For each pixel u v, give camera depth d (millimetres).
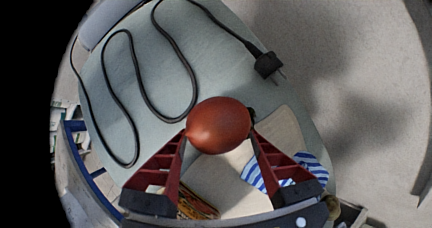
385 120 204
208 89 139
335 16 145
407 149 164
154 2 68
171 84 119
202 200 132
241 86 155
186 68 120
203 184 142
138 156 104
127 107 92
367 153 314
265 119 170
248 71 157
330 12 145
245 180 157
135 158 97
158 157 64
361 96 235
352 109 284
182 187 117
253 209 172
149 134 111
